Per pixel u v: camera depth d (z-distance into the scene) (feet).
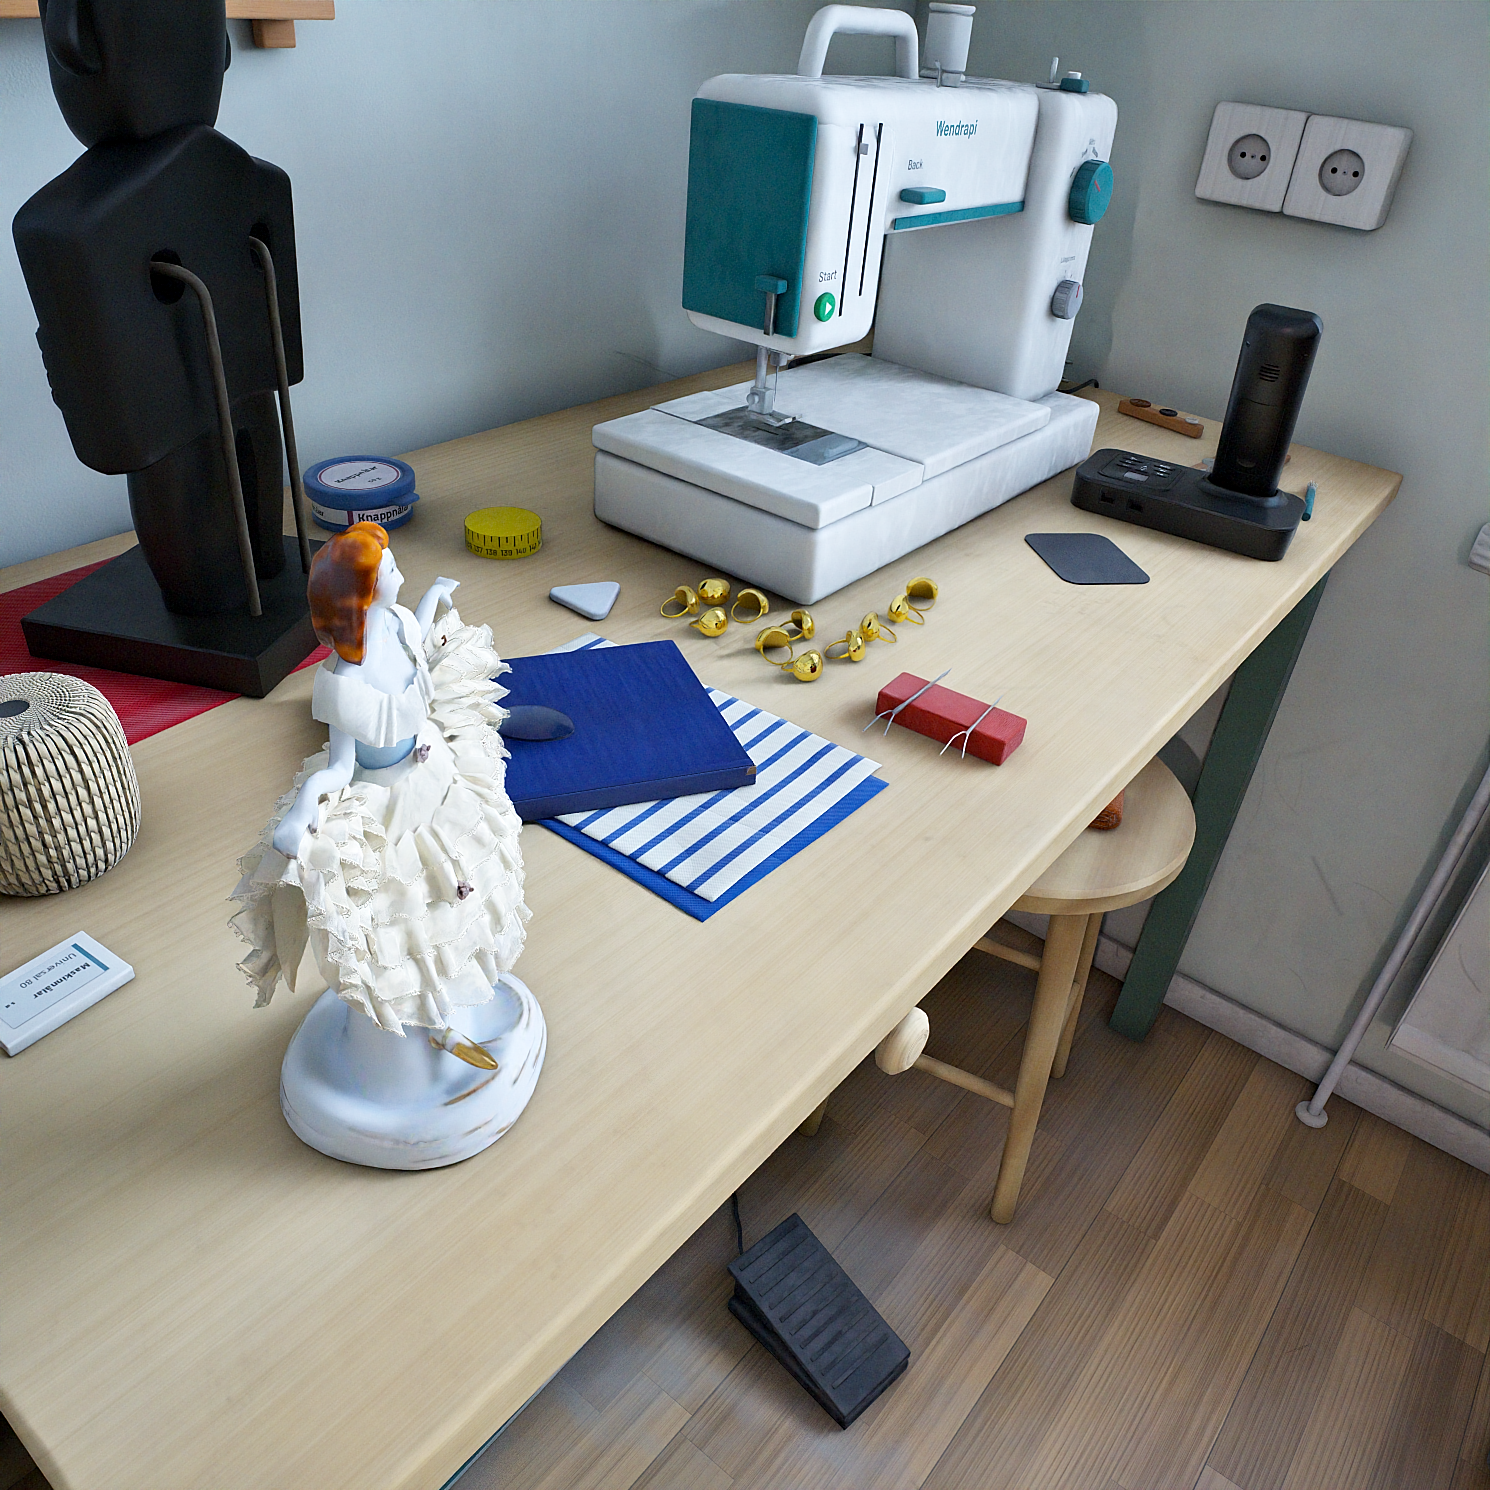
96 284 1.552
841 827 1.765
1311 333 2.496
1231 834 4.430
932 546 2.689
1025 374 2.975
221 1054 1.315
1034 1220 3.976
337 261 2.640
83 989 1.351
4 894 1.501
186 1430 0.970
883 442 2.558
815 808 1.790
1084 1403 3.445
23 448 2.264
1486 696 3.649
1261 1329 3.680
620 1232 1.169
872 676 2.158
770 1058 1.376
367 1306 1.080
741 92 2.129
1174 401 3.915
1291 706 4.080
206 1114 1.245
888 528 2.463
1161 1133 4.328
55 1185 1.155
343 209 2.597
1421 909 3.822
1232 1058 4.670
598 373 3.457
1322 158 3.239
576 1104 1.298
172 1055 1.307
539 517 2.528
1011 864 1.720
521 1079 1.279
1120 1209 4.035
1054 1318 3.674
